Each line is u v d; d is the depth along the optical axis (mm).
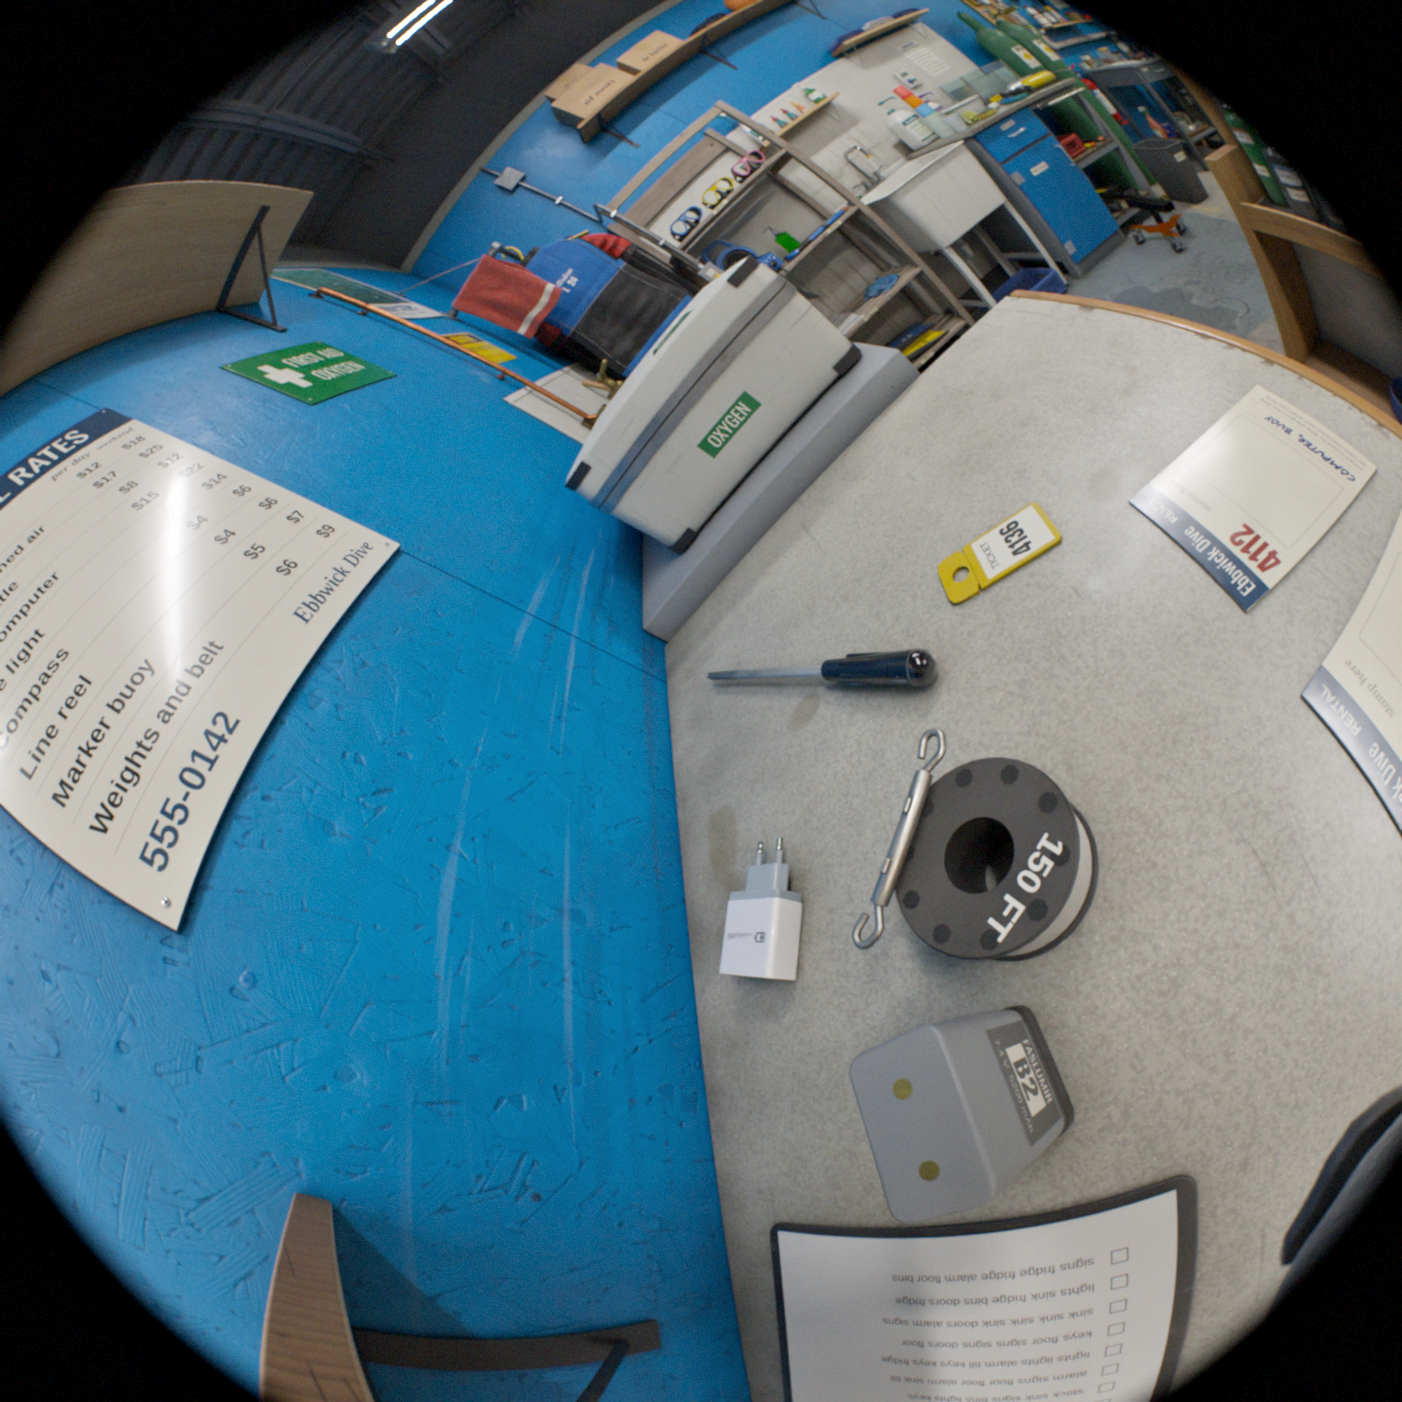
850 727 321
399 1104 168
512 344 1349
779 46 636
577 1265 151
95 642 142
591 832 374
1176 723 153
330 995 181
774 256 1463
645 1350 115
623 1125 234
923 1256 122
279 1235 72
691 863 401
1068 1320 50
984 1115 96
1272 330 439
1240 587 133
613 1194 197
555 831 352
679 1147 242
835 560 405
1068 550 225
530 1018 249
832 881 282
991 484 288
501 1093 207
